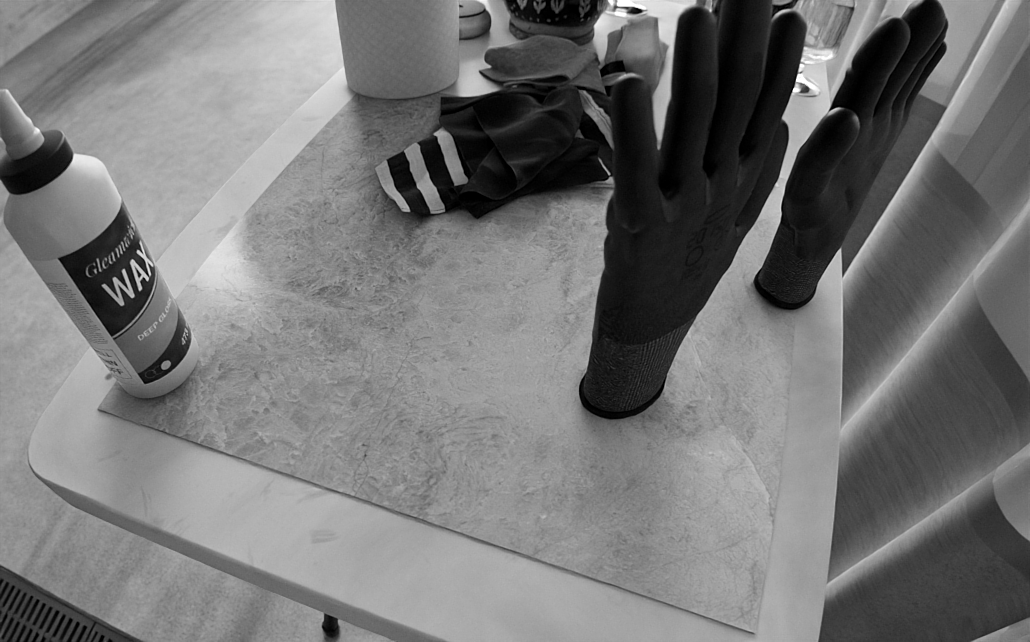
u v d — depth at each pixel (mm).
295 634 1086
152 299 334
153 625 1094
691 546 347
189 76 1944
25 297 1469
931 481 585
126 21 2297
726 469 367
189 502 365
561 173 471
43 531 1176
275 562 349
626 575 341
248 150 1684
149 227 1552
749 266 440
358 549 351
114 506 365
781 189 485
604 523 354
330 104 544
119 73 2022
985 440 495
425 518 357
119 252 294
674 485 363
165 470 375
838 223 336
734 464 368
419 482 366
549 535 352
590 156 484
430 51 501
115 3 2449
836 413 385
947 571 457
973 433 511
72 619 1110
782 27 192
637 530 352
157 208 1587
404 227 457
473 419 383
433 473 368
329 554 350
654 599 336
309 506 362
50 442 387
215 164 1662
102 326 323
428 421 383
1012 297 1052
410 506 360
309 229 460
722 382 394
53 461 380
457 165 480
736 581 338
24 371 1356
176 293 438
